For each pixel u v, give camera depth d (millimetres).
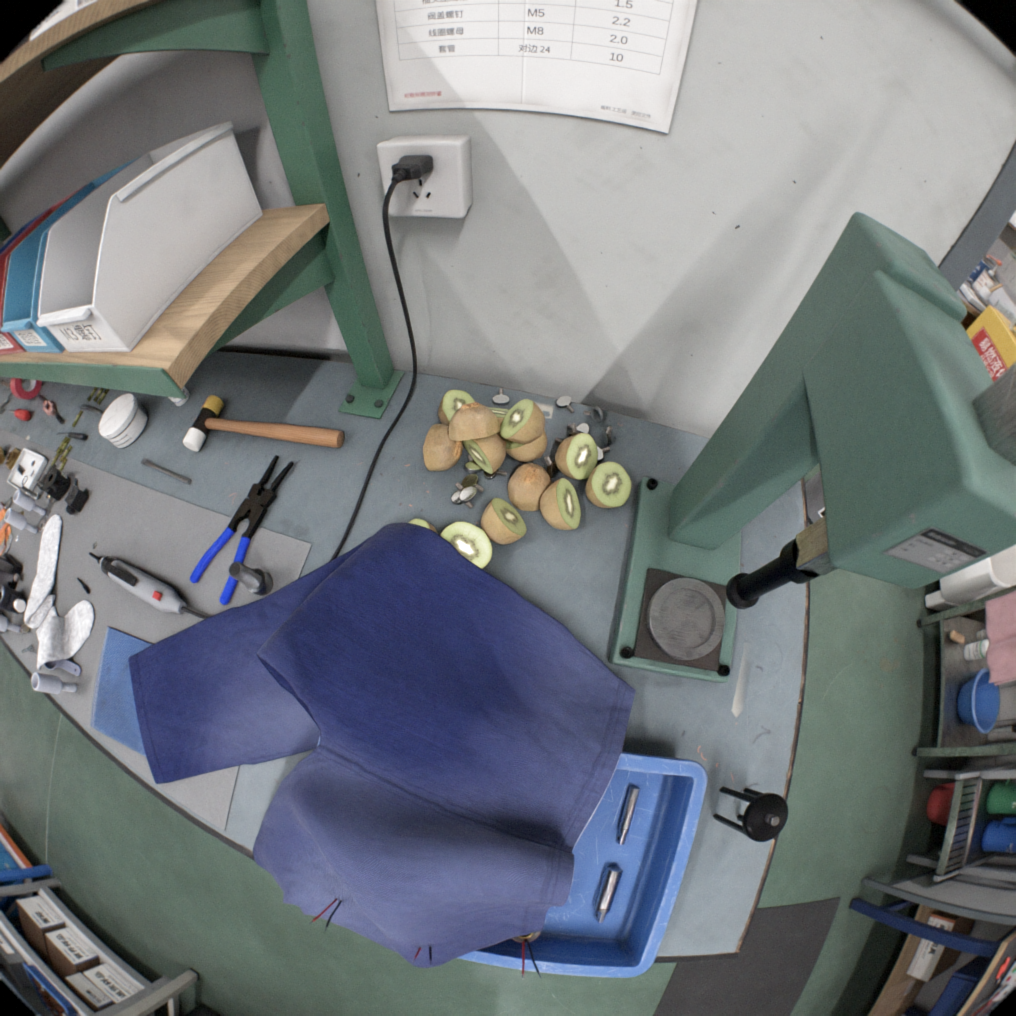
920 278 120
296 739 382
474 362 597
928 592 1266
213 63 160
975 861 534
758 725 398
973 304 957
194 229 232
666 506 484
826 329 188
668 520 477
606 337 492
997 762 762
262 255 262
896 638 1192
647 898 298
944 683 967
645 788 365
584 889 319
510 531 440
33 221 222
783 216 274
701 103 208
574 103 237
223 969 655
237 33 115
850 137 175
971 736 862
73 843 739
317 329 512
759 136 215
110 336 205
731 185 268
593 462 511
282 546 475
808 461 273
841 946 688
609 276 408
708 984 706
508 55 204
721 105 203
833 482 168
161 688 382
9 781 757
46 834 712
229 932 738
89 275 219
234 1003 583
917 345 110
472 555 443
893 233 140
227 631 421
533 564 476
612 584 468
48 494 463
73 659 388
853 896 784
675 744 394
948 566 124
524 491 481
